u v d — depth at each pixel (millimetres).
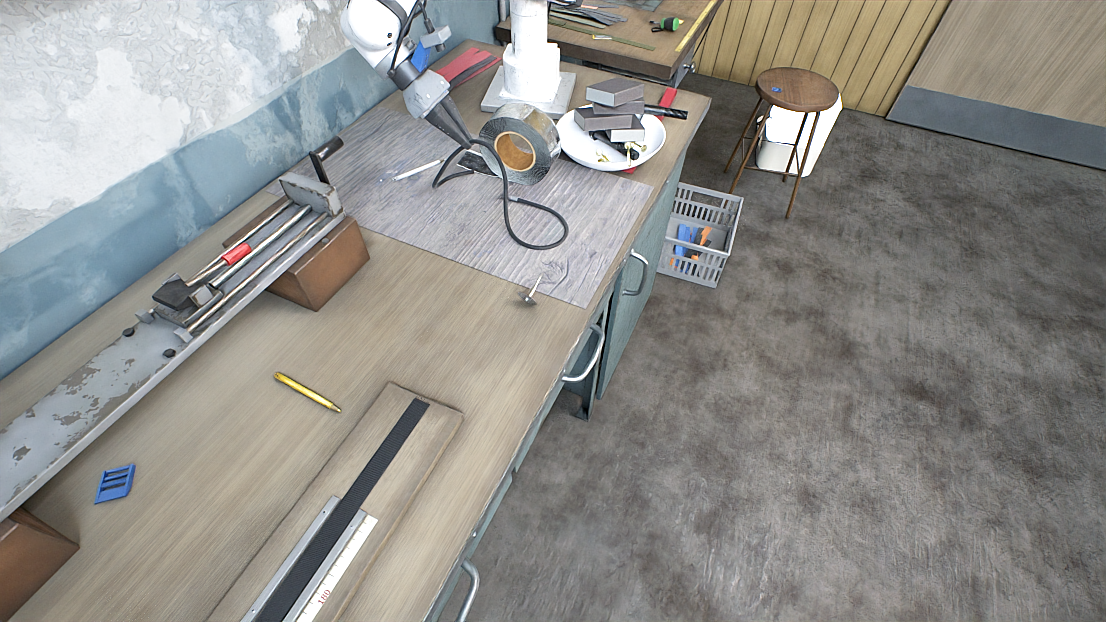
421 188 999
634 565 1303
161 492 620
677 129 1160
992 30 2261
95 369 606
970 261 2042
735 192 2284
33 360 732
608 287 861
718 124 2638
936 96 2522
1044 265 2038
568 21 1564
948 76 2445
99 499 606
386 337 774
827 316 1842
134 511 605
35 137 663
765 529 1368
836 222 2172
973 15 2253
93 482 625
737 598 1262
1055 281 1983
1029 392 1661
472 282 849
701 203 2058
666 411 1583
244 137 930
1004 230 2167
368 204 965
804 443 1528
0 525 507
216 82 850
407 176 1022
